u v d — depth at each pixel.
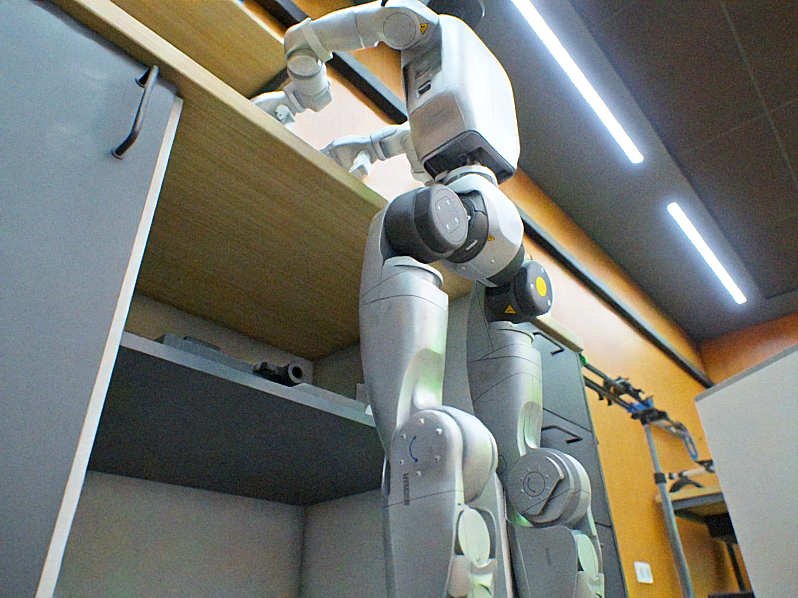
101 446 0.924
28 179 0.579
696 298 5.167
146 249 1.111
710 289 5.040
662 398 4.224
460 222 0.743
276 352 1.486
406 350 0.637
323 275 1.210
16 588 0.451
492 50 2.925
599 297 3.953
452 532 0.504
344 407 0.854
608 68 3.042
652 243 4.417
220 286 1.233
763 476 1.473
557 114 3.297
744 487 1.523
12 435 0.487
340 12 0.966
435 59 0.935
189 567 1.114
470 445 0.554
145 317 1.239
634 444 3.399
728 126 3.457
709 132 3.493
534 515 0.708
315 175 0.953
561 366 1.456
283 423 0.860
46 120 0.619
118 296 0.607
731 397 1.600
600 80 3.106
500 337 0.838
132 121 0.706
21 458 0.486
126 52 0.740
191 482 1.139
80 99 0.661
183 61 0.785
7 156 0.572
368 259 0.725
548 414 1.295
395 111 2.519
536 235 3.328
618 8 2.782
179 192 0.977
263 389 0.752
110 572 1.006
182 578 1.096
